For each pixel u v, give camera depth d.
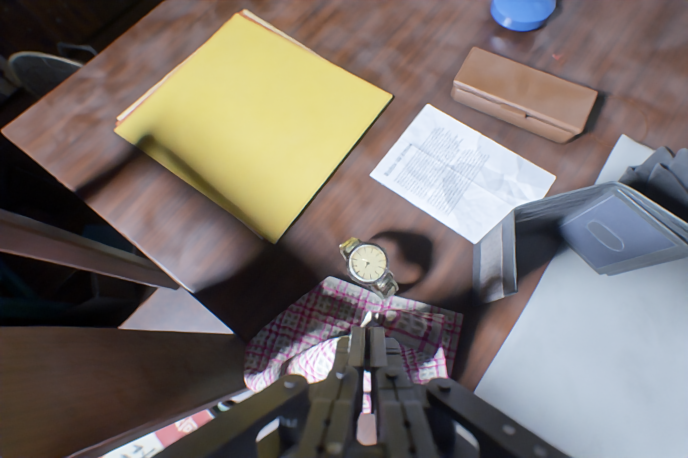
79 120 0.433
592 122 0.402
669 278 0.338
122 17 1.172
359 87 0.424
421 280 0.350
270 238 0.365
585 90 0.377
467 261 0.354
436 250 0.359
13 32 1.001
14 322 1.138
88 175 0.406
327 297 0.336
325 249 0.364
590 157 0.387
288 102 0.421
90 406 0.232
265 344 0.329
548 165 0.386
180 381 0.344
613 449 0.294
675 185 0.335
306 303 0.333
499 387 0.312
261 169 0.392
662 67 0.422
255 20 0.472
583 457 0.293
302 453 0.083
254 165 0.394
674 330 0.322
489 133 0.402
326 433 0.089
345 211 0.378
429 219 0.371
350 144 0.398
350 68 0.442
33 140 0.425
